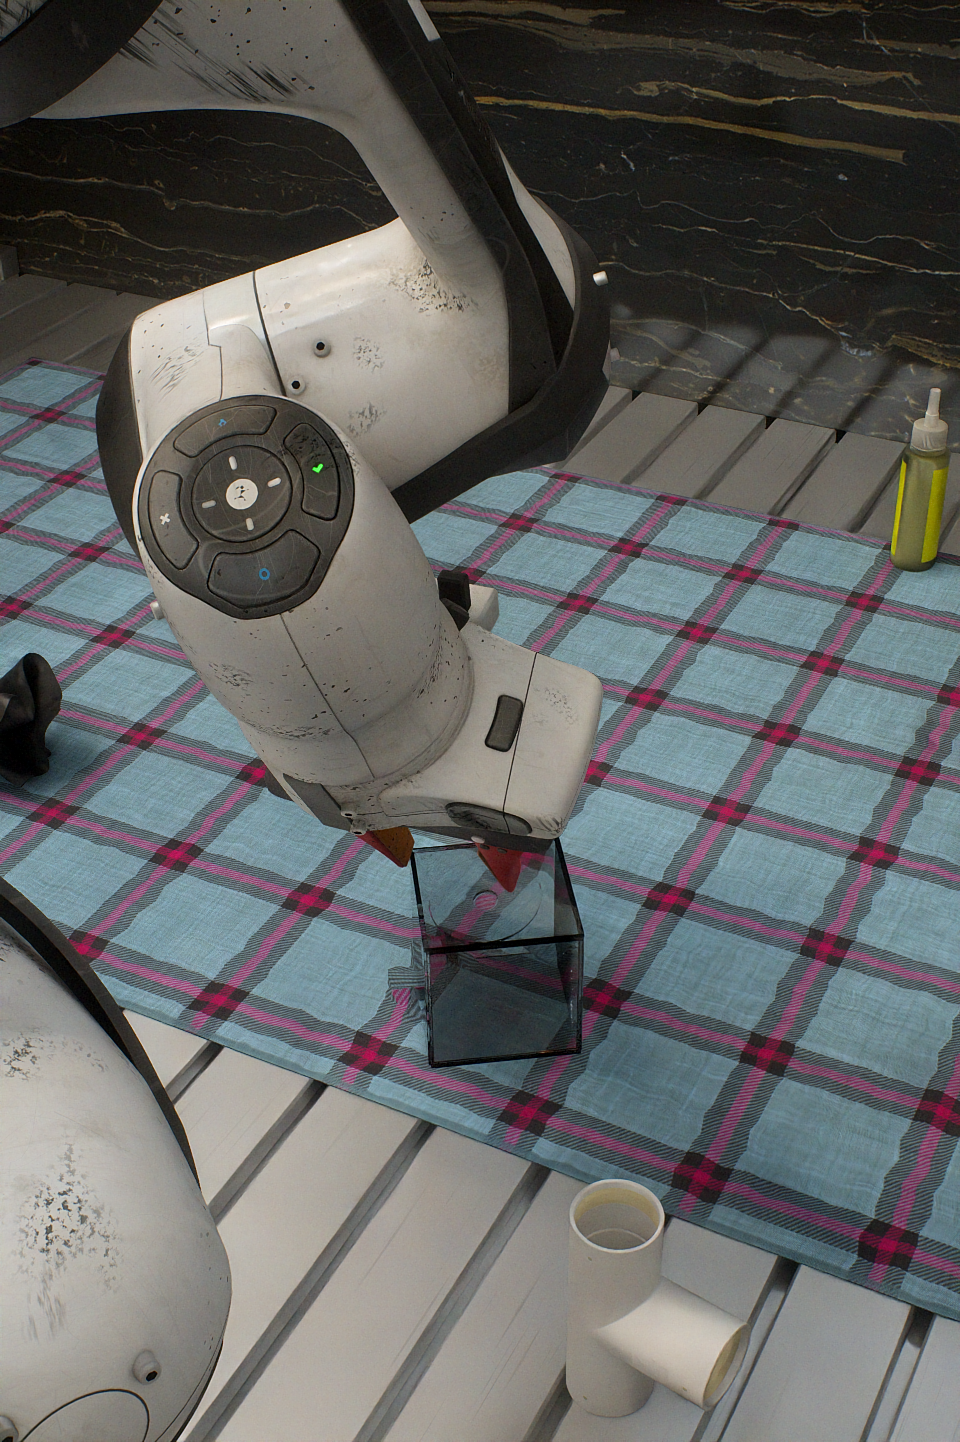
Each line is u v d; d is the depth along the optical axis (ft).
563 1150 2.782
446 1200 2.709
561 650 3.961
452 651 2.149
